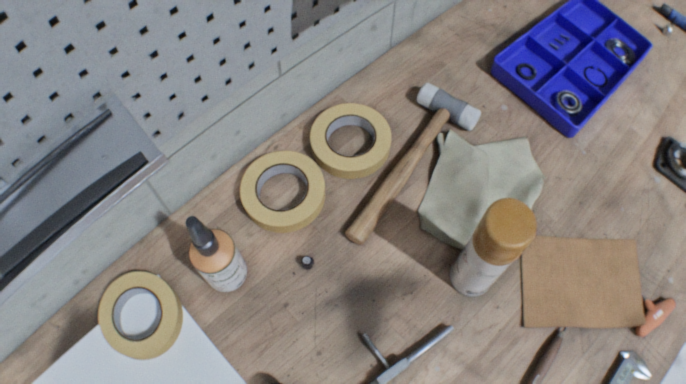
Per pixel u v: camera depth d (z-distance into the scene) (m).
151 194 0.690
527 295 0.693
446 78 0.880
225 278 0.647
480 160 0.771
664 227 0.741
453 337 0.671
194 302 0.696
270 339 0.672
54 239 0.408
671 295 0.685
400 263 0.723
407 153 0.779
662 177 0.786
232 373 0.649
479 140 0.819
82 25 0.397
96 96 0.494
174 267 0.720
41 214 0.420
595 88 0.834
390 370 0.629
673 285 0.693
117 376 0.640
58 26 0.376
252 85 0.695
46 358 0.646
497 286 0.704
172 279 0.711
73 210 0.413
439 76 0.882
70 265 0.645
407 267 0.720
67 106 0.447
